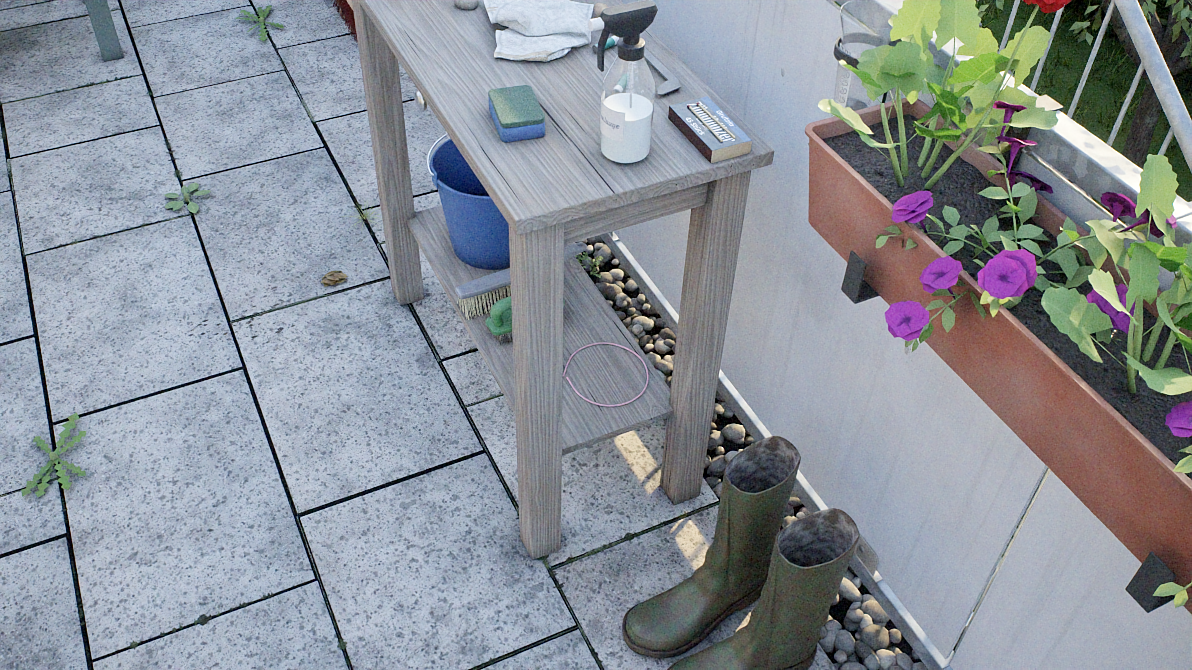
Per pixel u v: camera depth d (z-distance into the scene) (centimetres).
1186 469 88.9
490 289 207.9
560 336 160.7
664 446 203.3
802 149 170.8
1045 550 145.2
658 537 203.0
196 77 314.8
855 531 160.3
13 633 184.7
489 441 218.6
